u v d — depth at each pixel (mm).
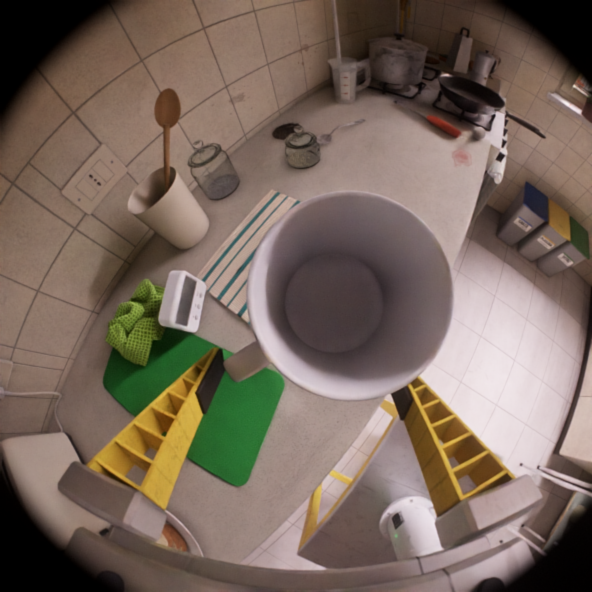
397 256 115
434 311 89
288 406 315
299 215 88
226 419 314
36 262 246
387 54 447
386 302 157
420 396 89
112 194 333
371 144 472
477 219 1344
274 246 92
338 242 141
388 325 141
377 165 445
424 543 201
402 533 250
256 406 316
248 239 414
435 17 529
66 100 159
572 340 947
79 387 367
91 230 330
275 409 312
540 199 910
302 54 458
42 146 169
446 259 79
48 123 156
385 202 83
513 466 797
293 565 784
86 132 222
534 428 844
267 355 79
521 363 997
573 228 816
